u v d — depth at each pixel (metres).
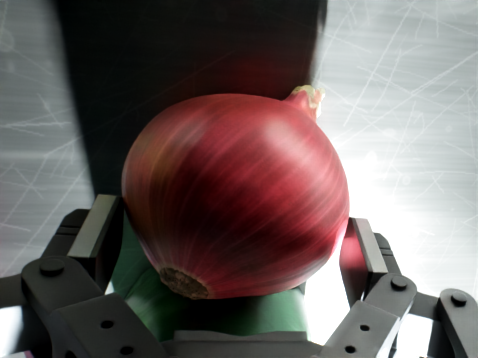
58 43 0.187
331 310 0.260
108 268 0.158
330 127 0.224
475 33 0.224
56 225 0.211
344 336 0.127
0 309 0.121
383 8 0.211
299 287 0.245
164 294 0.195
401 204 0.247
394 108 0.228
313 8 0.204
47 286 0.124
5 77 0.187
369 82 0.221
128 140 0.206
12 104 0.191
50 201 0.207
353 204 0.240
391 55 0.219
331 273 0.252
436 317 0.159
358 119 0.226
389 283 0.160
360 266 0.174
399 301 0.153
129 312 0.116
